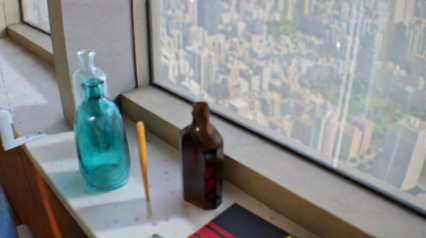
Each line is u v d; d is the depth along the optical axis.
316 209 0.437
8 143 0.615
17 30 1.305
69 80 0.642
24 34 1.233
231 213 0.493
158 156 0.618
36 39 1.154
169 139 0.642
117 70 0.709
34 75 0.972
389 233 0.385
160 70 0.790
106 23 0.653
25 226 0.618
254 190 0.515
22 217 1.563
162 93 0.735
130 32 0.699
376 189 0.453
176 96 0.722
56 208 0.710
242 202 0.515
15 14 1.421
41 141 0.650
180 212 0.494
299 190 0.462
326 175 0.492
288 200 0.470
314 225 0.448
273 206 0.495
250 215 0.490
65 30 0.597
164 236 0.451
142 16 0.701
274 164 0.516
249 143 0.567
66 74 0.645
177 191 0.535
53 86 0.896
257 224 0.474
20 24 1.410
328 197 0.449
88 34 0.634
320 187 0.468
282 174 0.494
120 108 0.748
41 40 1.138
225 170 0.550
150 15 0.710
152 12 0.715
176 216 0.486
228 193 0.533
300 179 0.484
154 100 0.704
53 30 0.634
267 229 0.465
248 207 0.506
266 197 0.500
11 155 1.048
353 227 0.402
